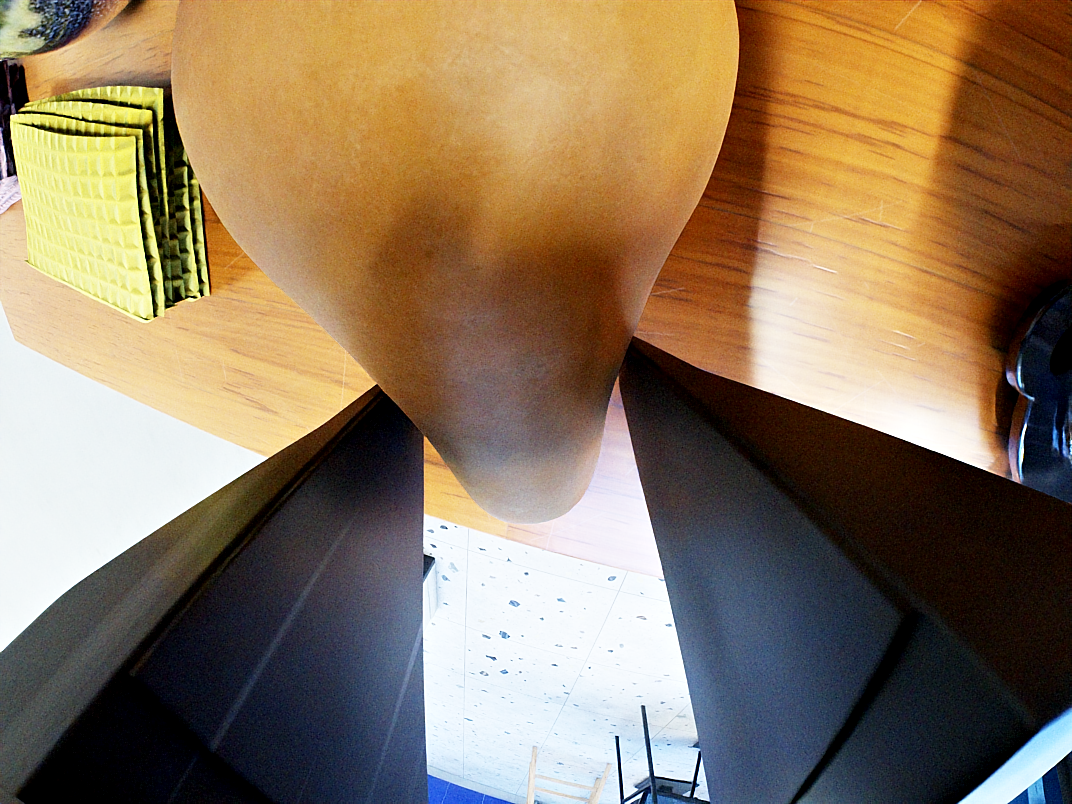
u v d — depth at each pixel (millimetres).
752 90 63
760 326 83
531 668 1892
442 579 1688
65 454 296
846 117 60
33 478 264
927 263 66
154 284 96
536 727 2297
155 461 409
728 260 79
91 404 319
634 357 68
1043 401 60
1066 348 57
